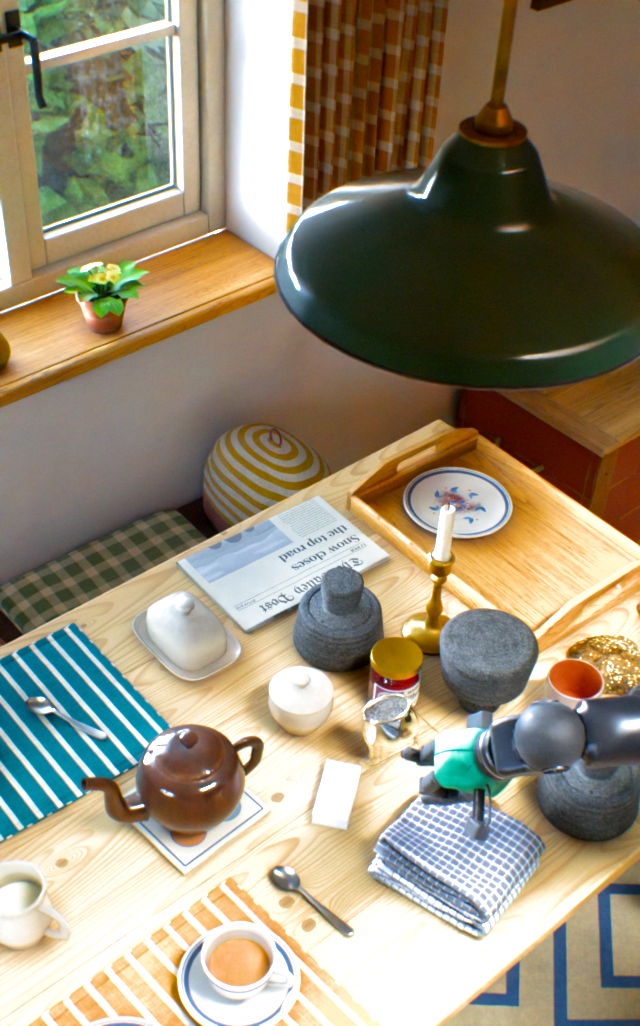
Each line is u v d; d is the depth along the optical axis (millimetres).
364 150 2406
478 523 2234
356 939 1654
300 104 2216
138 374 2482
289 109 2232
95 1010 1568
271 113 2440
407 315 1062
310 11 2150
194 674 1967
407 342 1052
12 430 2347
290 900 1693
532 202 1090
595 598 2079
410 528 2229
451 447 2355
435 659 2017
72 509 2558
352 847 1756
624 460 3005
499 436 3141
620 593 2100
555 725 1337
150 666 1986
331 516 2246
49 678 1957
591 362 1061
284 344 2715
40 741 1868
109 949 1632
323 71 2235
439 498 2280
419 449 2298
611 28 2874
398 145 2448
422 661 1882
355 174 2403
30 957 1620
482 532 2205
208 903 1682
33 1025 1551
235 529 2224
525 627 1890
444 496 2284
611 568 2172
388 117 2380
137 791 1724
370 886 1712
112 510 2636
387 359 1060
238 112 2515
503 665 1833
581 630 2074
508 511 2248
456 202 1086
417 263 1083
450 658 1846
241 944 1593
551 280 1077
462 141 1083
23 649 1999
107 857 1731
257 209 2600
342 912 1682
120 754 1856
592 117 3002
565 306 1068
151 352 2474
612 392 3045
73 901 1680
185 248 2642
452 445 2358
